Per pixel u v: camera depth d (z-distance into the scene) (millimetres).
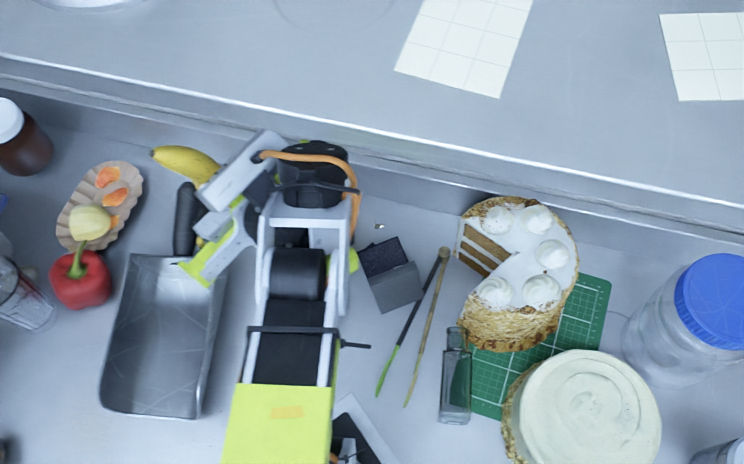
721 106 400
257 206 603
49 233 992
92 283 883
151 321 922
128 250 975
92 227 965
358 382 879
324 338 487
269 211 542
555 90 410
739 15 428
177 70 428
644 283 924
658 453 828
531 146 393
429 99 410
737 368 869
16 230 997
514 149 393
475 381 871
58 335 923
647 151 389
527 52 423
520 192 890
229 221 638
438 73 417
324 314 502
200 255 637
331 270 516
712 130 393
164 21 446
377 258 940
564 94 408
